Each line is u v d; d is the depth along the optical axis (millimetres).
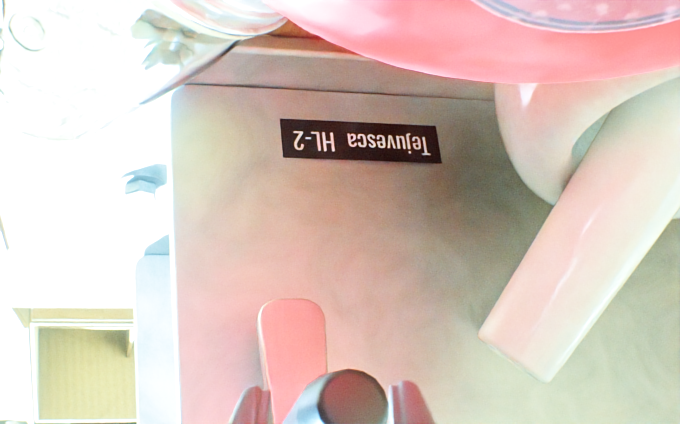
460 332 354
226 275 340
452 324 354
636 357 368
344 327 343
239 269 343
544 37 166
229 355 328
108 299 569
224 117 367
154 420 463
